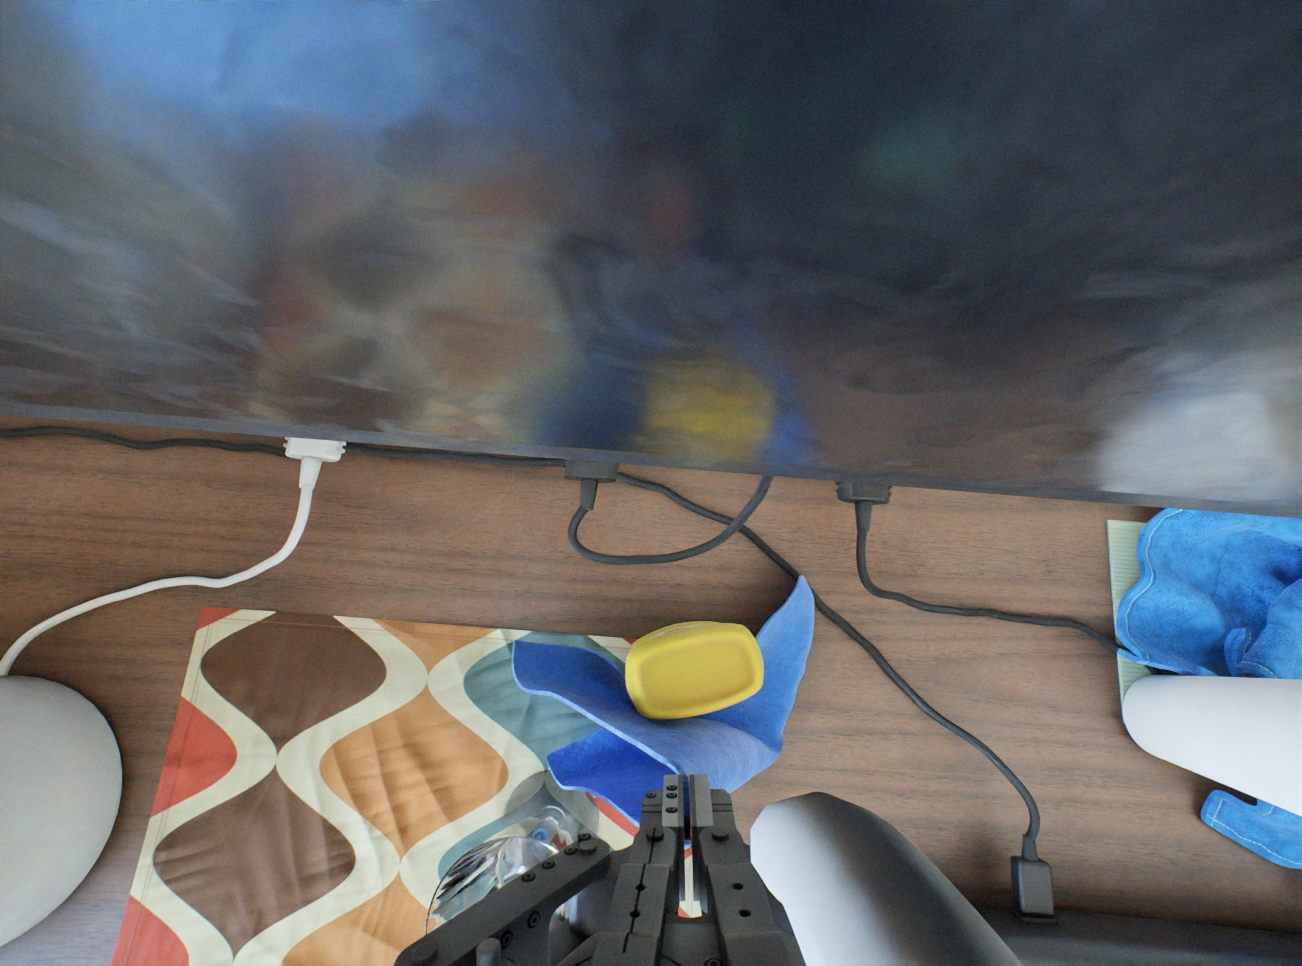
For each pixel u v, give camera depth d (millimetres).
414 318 100
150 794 419
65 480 460
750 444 159
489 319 98
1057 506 489
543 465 478
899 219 67
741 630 317
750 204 66
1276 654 418
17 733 367
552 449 182
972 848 434
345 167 65
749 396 124
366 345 112
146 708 430
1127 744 453
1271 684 364
